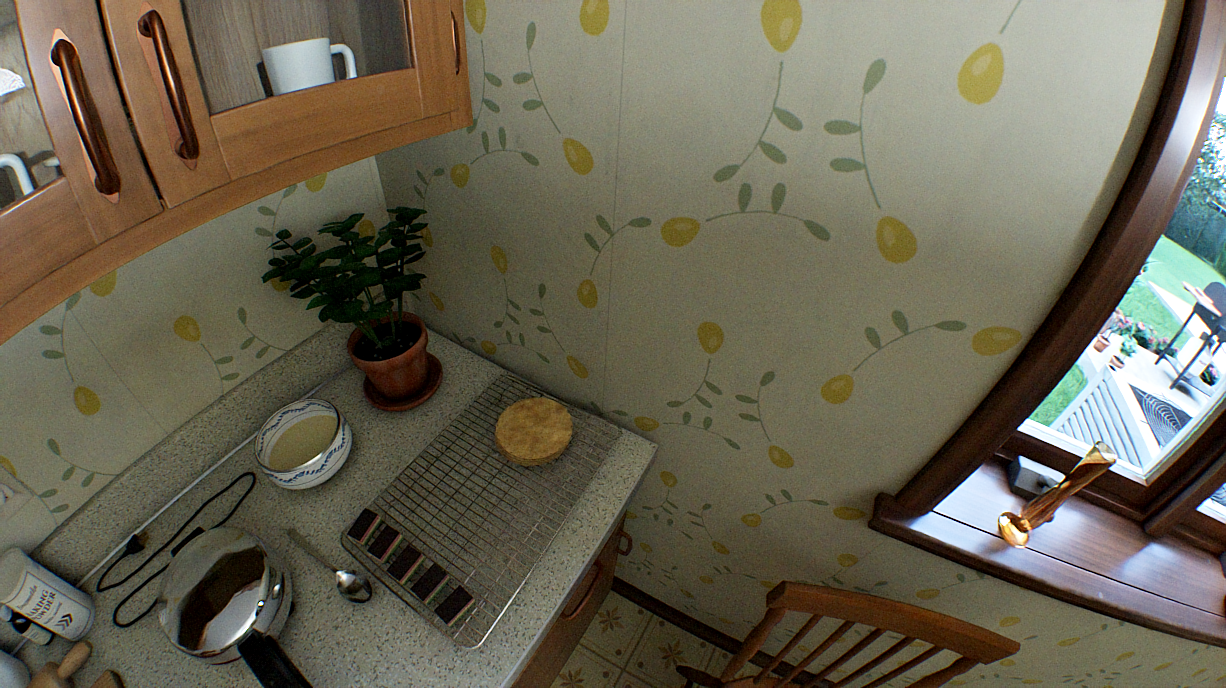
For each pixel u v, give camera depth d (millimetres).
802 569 695
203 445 534
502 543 526
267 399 628
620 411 708
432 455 609
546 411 672
